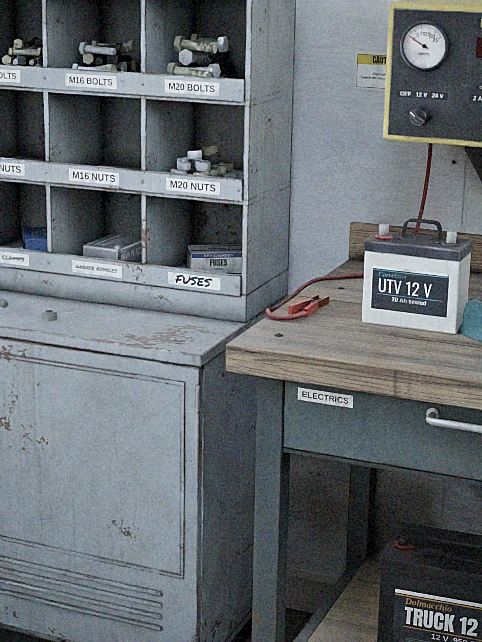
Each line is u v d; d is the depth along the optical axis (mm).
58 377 2651
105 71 2684
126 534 2688
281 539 2378
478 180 2752
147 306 2794
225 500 2734
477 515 2953
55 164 2786
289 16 2725
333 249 2919
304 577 3150
